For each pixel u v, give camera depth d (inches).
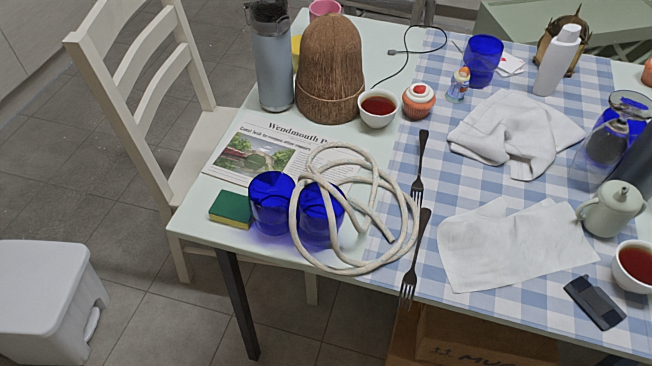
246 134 40.50
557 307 31.20
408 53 48.99
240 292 44.42
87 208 71.50
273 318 61.06
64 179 74.99
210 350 58.26
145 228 69.41
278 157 38.88
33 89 86.30
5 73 77.16
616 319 30.42
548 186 37.85
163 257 66.38
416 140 40.82
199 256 66.61
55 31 84.93
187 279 63.05
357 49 38.39
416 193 37.06
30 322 48.19
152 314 61.05
